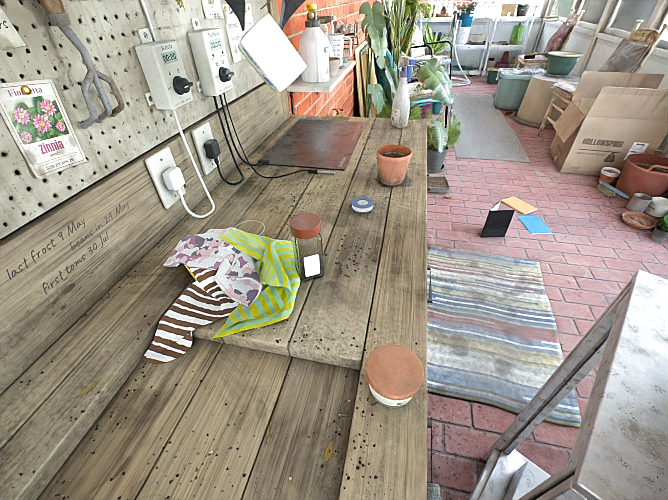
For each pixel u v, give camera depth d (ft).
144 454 1.250
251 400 1.407
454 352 4.635
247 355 1.582
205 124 2.476
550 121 10.351
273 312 1.629
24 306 1.411
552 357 4.511
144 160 1.967
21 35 1.301
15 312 1.379
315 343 1.512
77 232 1.610
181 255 1.840
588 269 5.917
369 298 1.721
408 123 3.902
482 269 5.965
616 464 1.044
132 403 1.410
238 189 2.733
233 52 2.821
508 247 6.469
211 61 2.344
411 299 1.706
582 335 4.811
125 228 1.898
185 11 2.216
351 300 1.713
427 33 16.558
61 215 1.522
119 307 1.722
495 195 8.072
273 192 2.658
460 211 7.545
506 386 4.209
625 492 0.985
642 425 1.133
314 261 1.738
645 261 6.028
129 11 1.775
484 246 6.515
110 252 1.816
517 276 5.790
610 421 1.148
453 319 5.094
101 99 1.572
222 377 1.495
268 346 1.544
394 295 1.732
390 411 1.258
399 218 2.306
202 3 2.346
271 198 2.582
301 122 4.010
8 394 1.353
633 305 1.556
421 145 3.350
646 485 0.997
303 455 1.233
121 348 1.519
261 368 1.525
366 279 1.833
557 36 13.267
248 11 2.988
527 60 13.804
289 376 1.490
